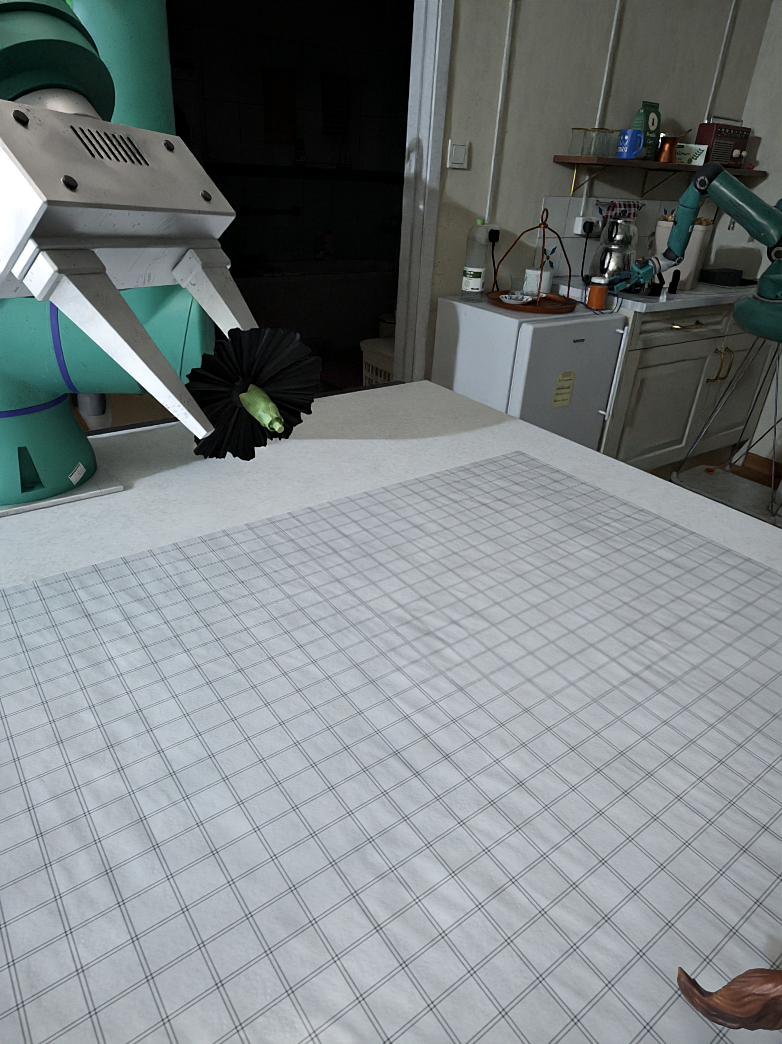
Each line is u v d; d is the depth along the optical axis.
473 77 2.208
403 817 0.483
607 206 2.812
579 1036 0.367
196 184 0.354
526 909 0.428
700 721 0.586
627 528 0.902
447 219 2.384
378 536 0.845
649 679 0.632
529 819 0.488
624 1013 0.378
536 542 0.854
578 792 0.512
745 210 2.085
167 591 0.714
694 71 2.779
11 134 0.266
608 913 0.429
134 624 0.662
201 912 0.415
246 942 0.401
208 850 0.452
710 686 0.628
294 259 5.282
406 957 0.398
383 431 1.178
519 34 2.239
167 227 0.335
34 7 0.293
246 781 0.504
